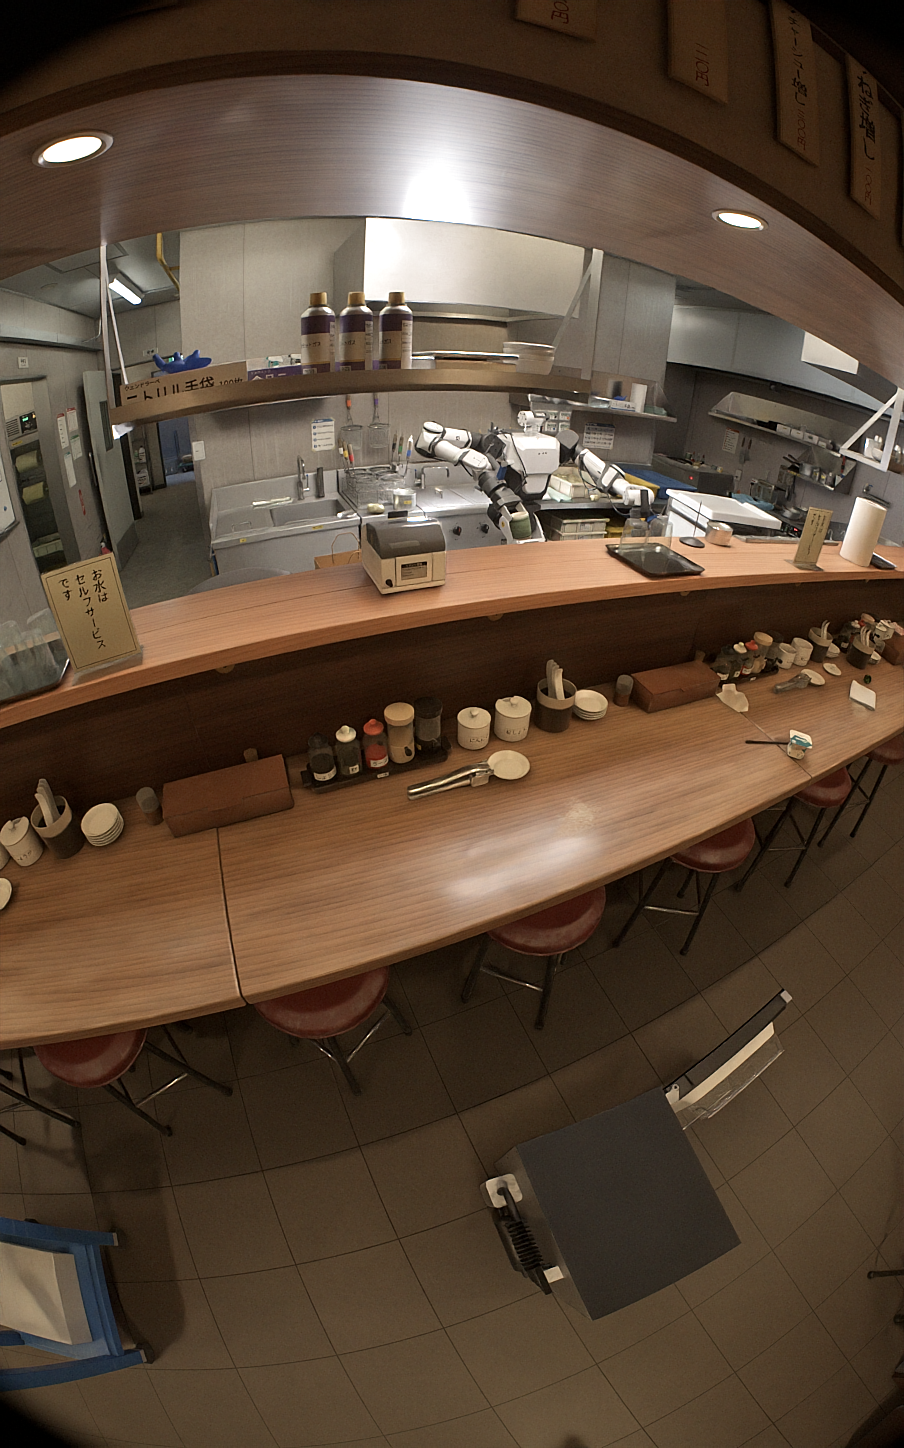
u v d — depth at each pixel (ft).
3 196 0.501
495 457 5.935
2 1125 2.945
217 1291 2.413
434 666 3.735
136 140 0.593
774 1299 2.382
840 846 6.821
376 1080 4.343
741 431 15.953
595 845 3.216
